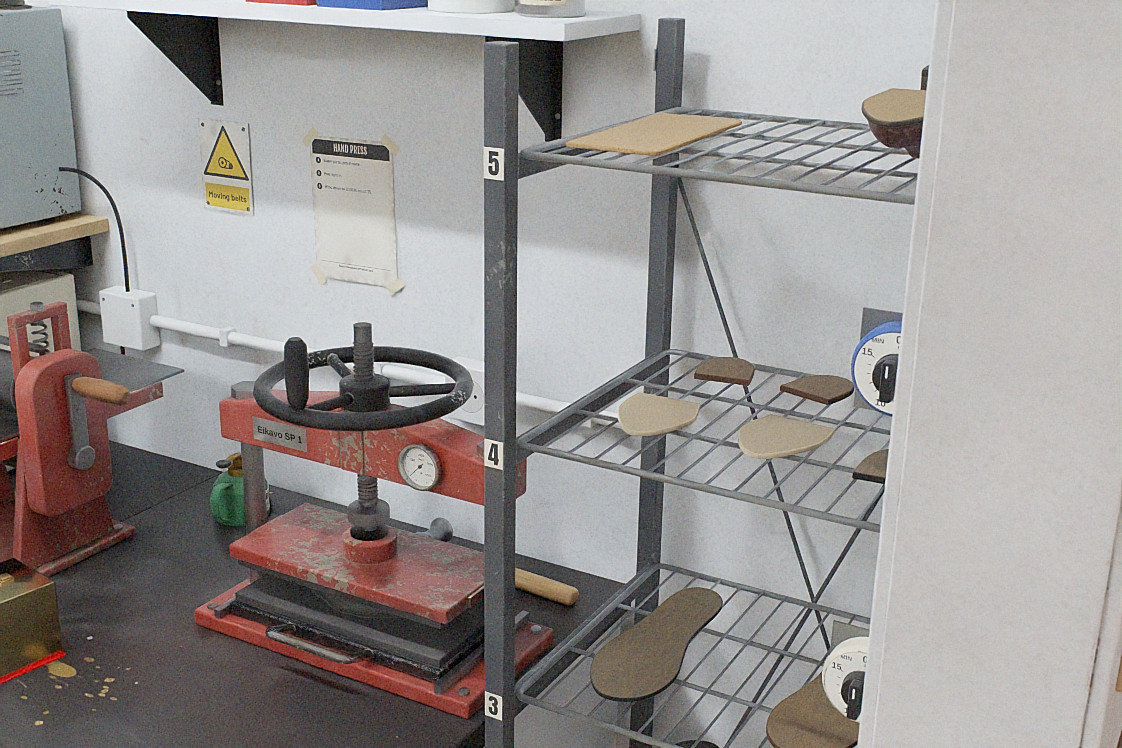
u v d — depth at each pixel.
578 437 1.849
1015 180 0.721
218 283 2.108
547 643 1.674
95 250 2.227
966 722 0.826
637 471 1.312
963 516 0.790
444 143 1.822
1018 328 0.743
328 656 1.559
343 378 1.596
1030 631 0.789
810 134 1.565
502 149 1.266
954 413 0.775
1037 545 0.772
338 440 1.601
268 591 1.700
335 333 2.016
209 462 2.234
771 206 1.614
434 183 1.849
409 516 2.045
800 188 1.147
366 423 1.474
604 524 1.868
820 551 1.712
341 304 1.994
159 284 2.174
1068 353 0.733
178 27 1.907
